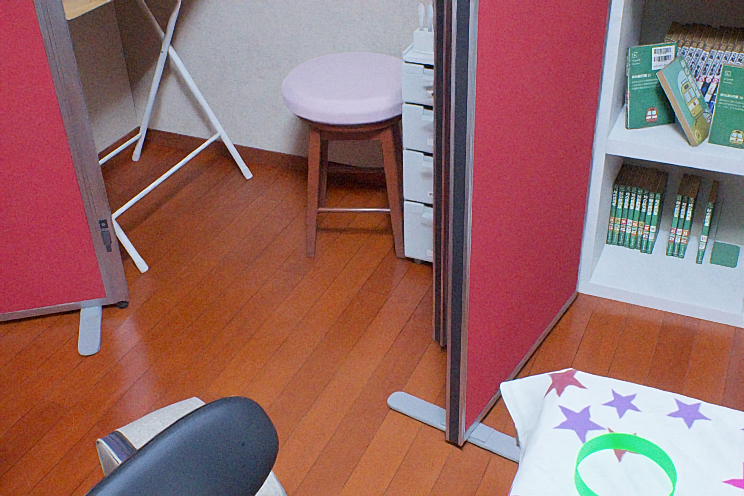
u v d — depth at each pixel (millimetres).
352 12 2371
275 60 2551
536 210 1716
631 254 2232
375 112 2056
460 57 1307
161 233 2448
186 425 866
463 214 1448
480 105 1368
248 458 894
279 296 2191
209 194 2618
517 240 1675
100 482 807
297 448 1770
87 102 2662
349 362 1979
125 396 1910
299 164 2704
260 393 1905
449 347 1615
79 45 2582
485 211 1504
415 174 2111
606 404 847
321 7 2401
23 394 1925
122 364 1997
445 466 1719
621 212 2213
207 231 2450
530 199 1671
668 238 2287
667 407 839
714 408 837
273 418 1841
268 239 2406
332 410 1855
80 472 1735
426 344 2022
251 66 2596
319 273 2267
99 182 1974
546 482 768
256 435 904
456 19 1280
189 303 2179
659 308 2098
